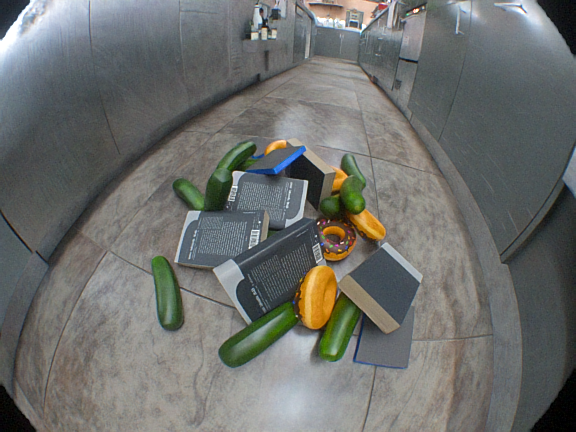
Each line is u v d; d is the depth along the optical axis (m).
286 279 0.308
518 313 0.183
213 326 0.294
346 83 1.762
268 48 1.111
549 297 0.102
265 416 0.195
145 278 0.339
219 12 0.622
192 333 0.280
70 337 0.205
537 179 0.169
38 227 0.235
